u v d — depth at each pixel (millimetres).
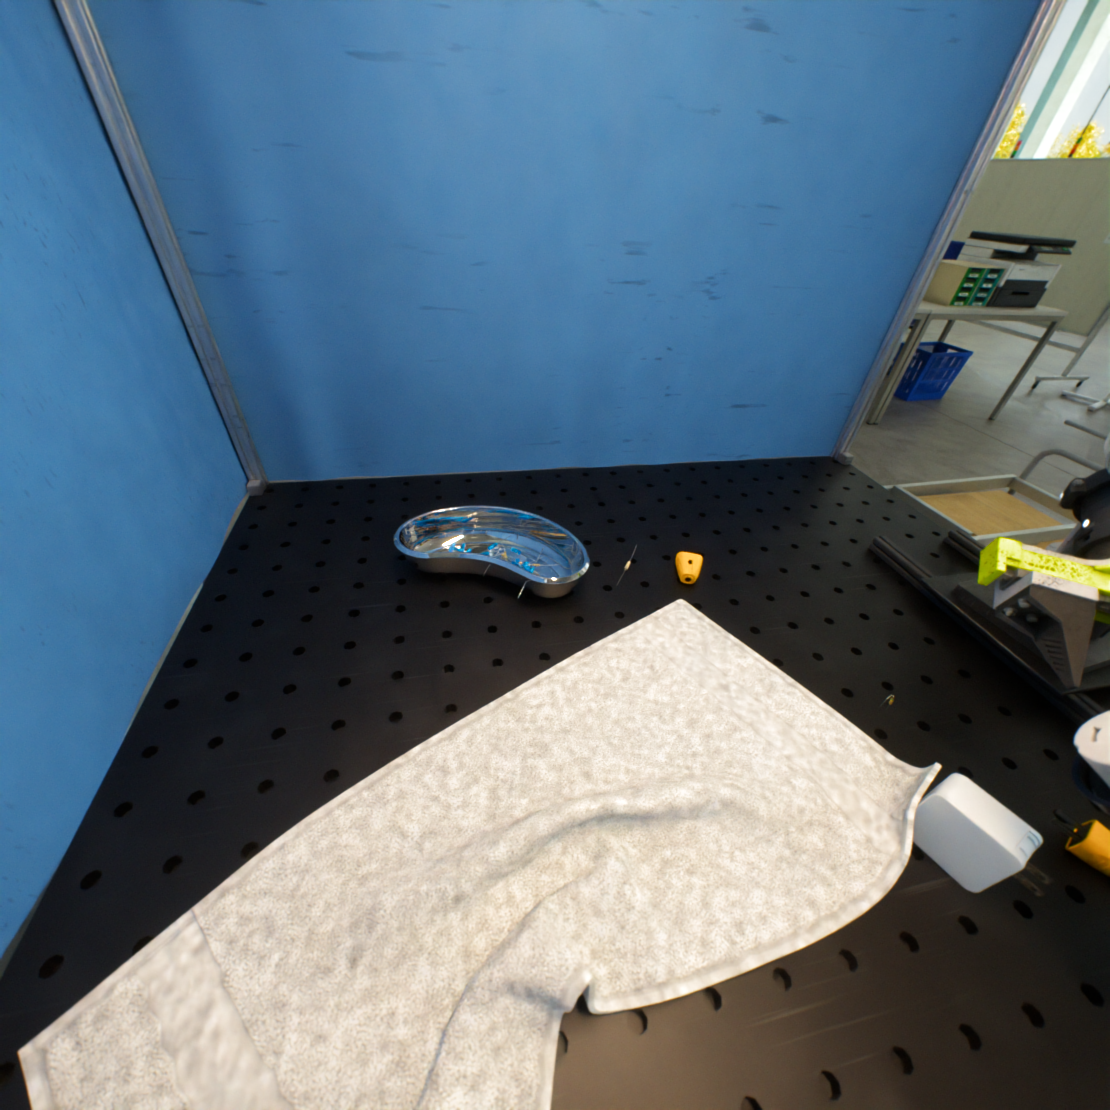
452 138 555
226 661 494
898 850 372
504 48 519
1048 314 3187
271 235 577
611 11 516
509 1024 287
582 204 620
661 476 860
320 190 561
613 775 418
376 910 322
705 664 522
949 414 3745
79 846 357
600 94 557
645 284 695
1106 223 4036
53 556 373
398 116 533
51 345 392
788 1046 295
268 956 311
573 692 484
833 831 392
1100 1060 298
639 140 589
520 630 551
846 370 857
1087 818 418
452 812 387
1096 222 4095
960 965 332
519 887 349
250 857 368
